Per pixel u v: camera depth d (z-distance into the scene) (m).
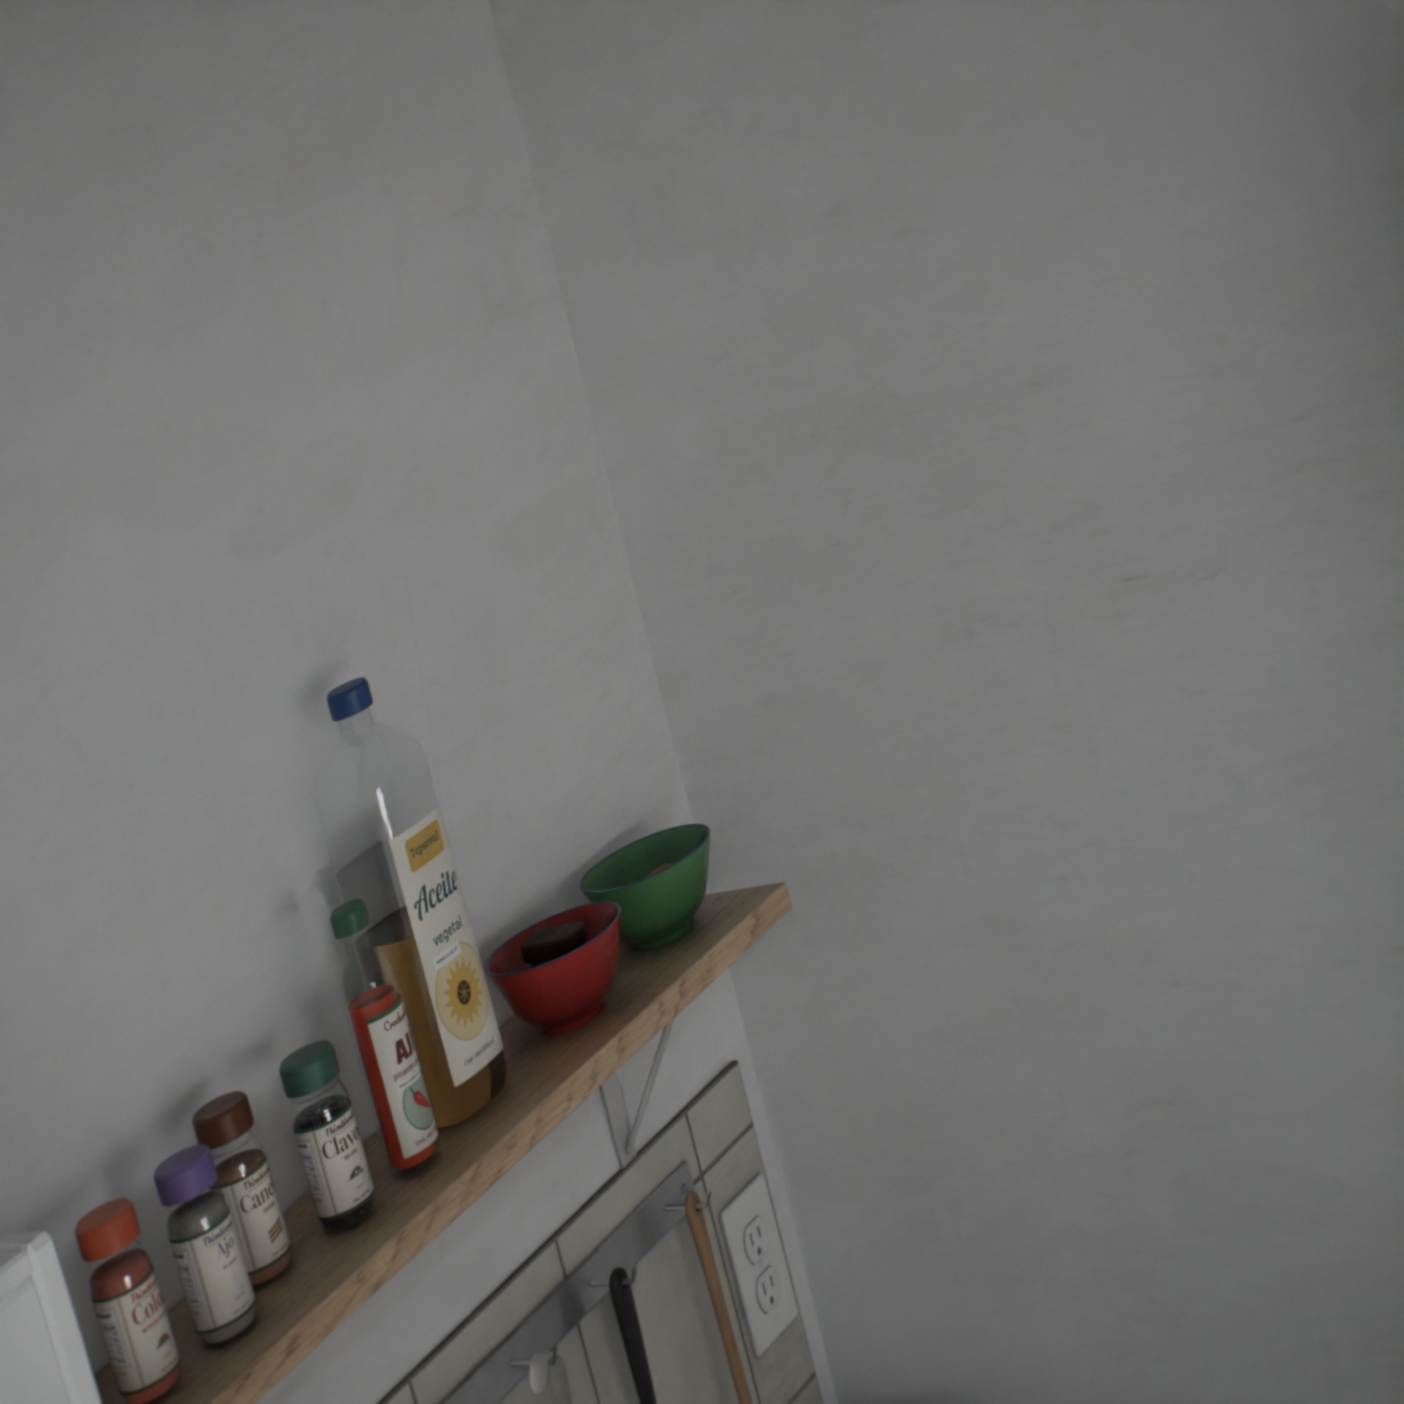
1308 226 2.229
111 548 2.229
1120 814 2.468
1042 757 2.499
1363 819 2.336
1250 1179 2.489
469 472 2.550
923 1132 2.682
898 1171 2.711
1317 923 2.386
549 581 2.618
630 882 2.598
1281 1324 2.510
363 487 2.447
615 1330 2.578
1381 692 2.297
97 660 2.209
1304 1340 2.500
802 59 2.452
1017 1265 2.660
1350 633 2.300
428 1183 2.230
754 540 2.614
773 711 2.653
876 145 2.432
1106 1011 2.529
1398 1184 2.406
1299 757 2.355
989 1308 2.692
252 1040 2.294
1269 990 2.429
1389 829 2.325
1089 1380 2.647
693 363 2.601
